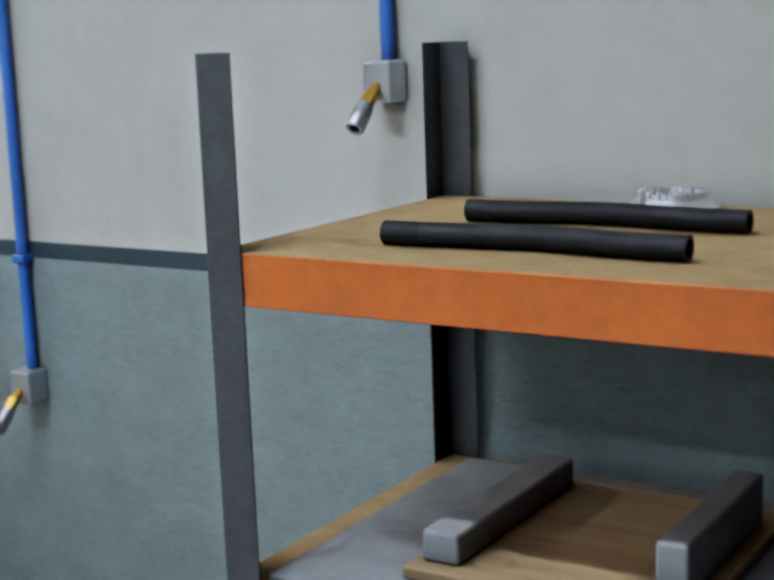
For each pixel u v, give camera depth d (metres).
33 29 1.946
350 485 1.785
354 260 1.165
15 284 2.061
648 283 1.021
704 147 1.448
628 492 1.448
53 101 1.950
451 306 1.118
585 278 1.049
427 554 1.278
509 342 1.618
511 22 1.542
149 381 1.947
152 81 1.843
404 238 1.222
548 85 1.532
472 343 1.623
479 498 1.354
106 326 1.973
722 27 1.414
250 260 1.223
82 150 1.936
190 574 1.972
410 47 1.619
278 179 1.759
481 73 1.574
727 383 1.481
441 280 1.119
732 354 1.472
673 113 1.459
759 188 1.424
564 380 1.588
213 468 1.910
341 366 1.758
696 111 1.445
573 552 1.288
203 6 1.774
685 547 1.158
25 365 2.082
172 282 1.889
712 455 1.505
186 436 1.927
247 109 1.765
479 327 1.107
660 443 1.536
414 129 1.636
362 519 1.449
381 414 1.738
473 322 1.109
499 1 1.546
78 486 2.066
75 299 1.998
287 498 1.847
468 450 1.653
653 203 1.349
